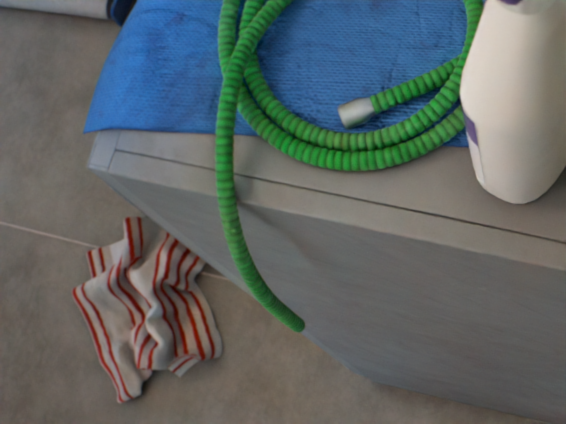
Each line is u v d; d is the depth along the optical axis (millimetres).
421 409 1597
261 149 598
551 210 583
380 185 589
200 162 596
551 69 446
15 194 1720
